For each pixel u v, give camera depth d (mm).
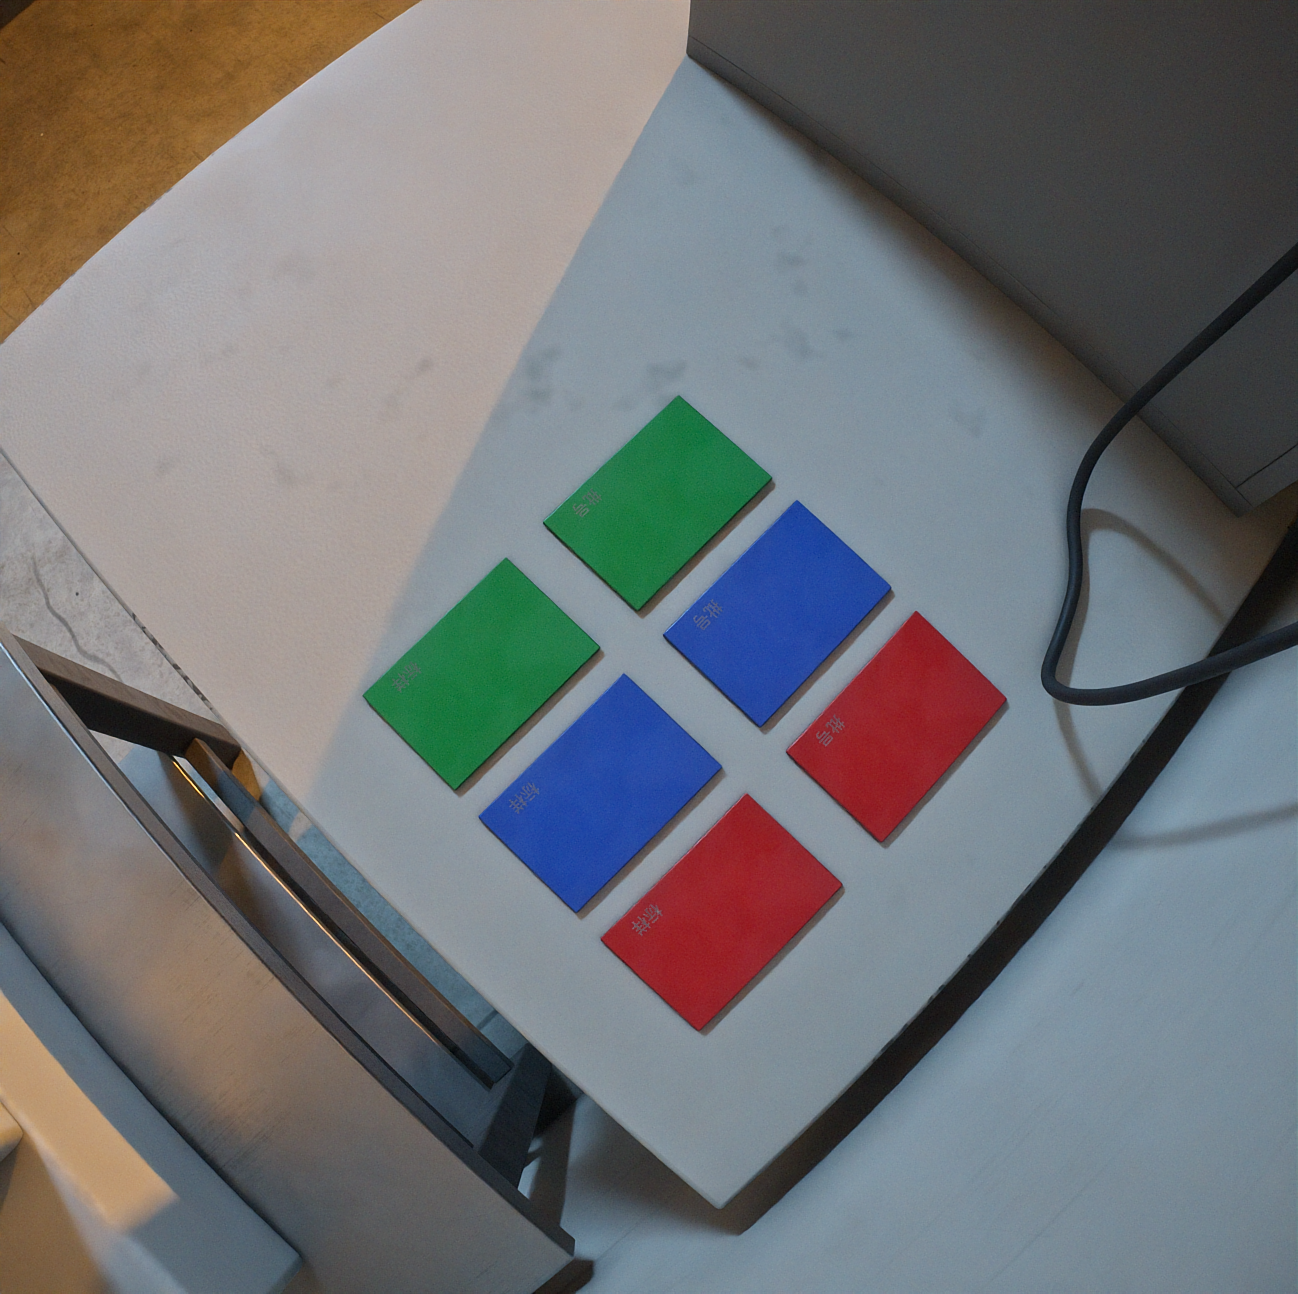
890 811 477
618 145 556
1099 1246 231
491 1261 546
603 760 484
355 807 484
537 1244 548
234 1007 579
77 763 610
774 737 488
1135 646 493
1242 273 384
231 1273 465
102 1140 480
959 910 469
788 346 528
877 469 514
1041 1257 249
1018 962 466
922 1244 313
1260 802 363
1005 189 468
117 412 528
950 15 401
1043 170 437
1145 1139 257
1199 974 308
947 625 497
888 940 467
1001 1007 439
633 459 513
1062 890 492
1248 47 293
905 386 523
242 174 559
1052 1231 257
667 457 513
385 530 511
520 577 502
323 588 506
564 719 491
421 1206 553
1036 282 505
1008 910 468
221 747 1224
